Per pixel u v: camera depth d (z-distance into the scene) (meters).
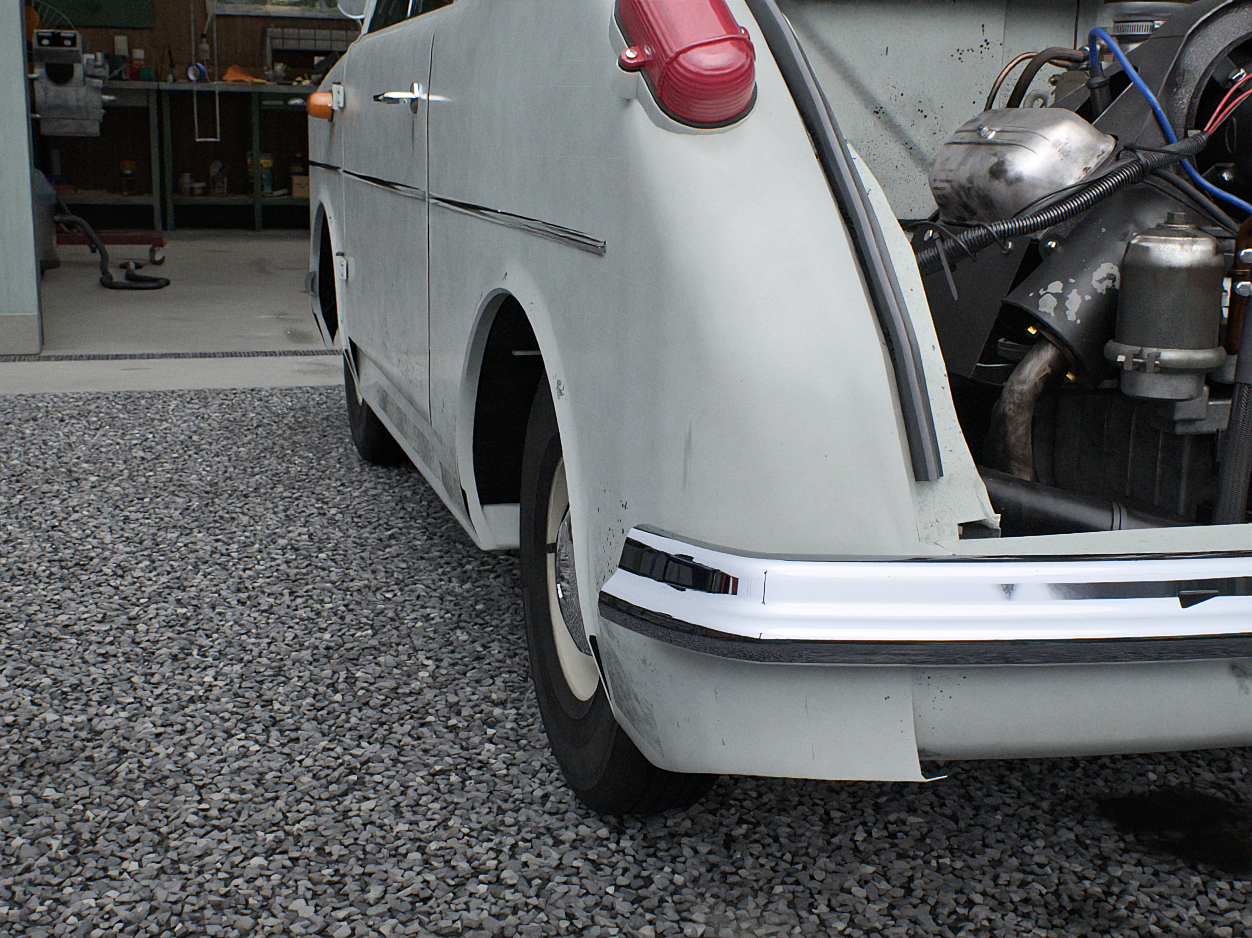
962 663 1.067
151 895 1.470
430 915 1.448
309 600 2.370
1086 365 1.311
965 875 1.536
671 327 1.117
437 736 1.868
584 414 1.318
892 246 1.151
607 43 1.224
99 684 2.008
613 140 1.203
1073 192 1.290
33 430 3.614
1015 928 1.441
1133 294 1.252
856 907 1.467
